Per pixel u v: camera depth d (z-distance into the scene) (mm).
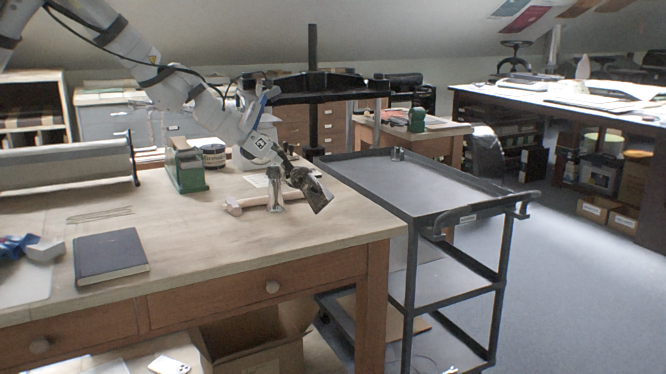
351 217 1362
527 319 2372
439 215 1492
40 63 3748
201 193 1540
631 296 2580
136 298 1062
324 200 1061
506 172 4609
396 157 2183
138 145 3488
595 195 3946
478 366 1811
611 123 3283
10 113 3378
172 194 1529
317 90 2338
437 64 5677
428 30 4893
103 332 1049
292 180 1092
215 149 1760
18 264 1088
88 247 1124
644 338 2237
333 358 1767
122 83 3839
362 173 1950
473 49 5668
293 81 2304
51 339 1001
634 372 2019
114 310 1046
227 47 4223
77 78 3992
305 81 2329
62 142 3958
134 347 1818
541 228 3420
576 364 2063
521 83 4333
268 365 1589
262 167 1798
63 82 3381
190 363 1736
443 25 4870
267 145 1063
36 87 3766
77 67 3931
